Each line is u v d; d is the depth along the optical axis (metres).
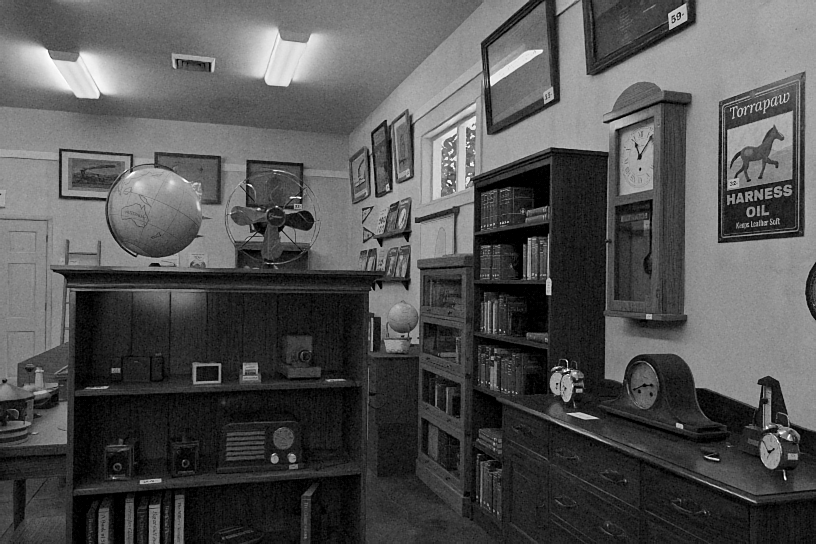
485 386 3.740
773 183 2.174
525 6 3.694
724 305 2.373
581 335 3.027
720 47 2.410
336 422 2.601
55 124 7.534
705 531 1.668
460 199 4.776
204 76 6.188
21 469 2.403
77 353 2.065
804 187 2.064
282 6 4.590
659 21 2.707
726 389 2.359
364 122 7.738
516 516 2.662
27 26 5.023
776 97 2.168
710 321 2.437
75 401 2.044
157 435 2.404
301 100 6.960
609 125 2.858
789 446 1.626
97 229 7.663
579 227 3.024
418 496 4.241
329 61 5.719
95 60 5.780
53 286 7.527
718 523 1.627
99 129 7.670
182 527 2.217
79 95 6.641
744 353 2.283
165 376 2.355
